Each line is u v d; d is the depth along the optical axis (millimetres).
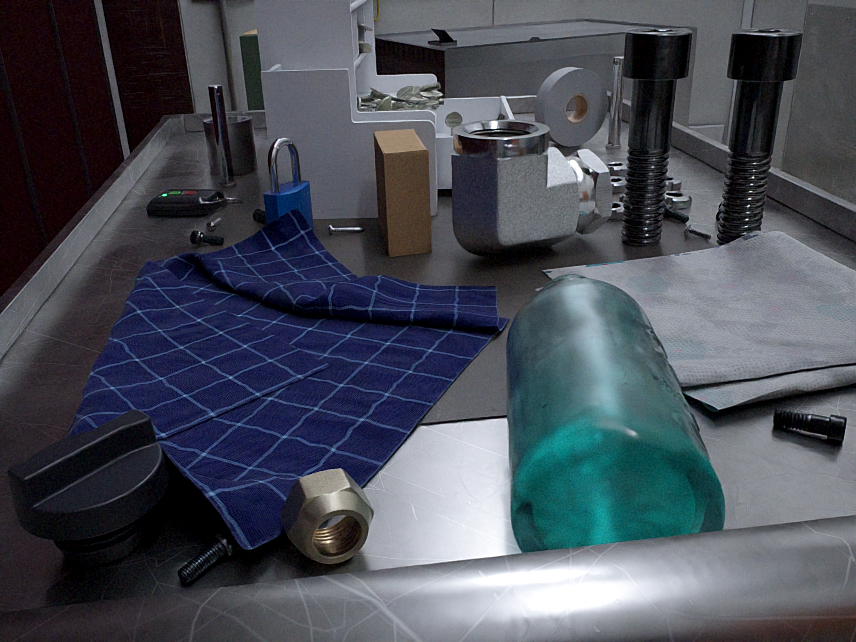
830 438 325
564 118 800
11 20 1967
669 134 511
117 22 2761
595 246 544
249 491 280
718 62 3090
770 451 322
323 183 609
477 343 413
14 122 1780
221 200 648
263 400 367
